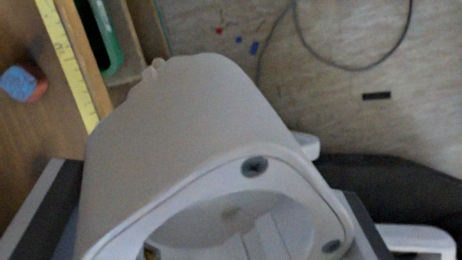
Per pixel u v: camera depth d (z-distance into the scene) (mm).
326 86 1199
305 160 76
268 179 73
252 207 104
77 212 91
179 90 88
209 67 91
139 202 70
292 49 1176
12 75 330
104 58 686
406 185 1085
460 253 967
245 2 1148
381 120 1221
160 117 84
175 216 98
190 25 1162
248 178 72
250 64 1185
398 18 1157
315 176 76
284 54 1179
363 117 1219
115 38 657
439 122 1221
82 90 350
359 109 1214
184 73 92
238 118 74
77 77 348
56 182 90
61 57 344
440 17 1157
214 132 71
